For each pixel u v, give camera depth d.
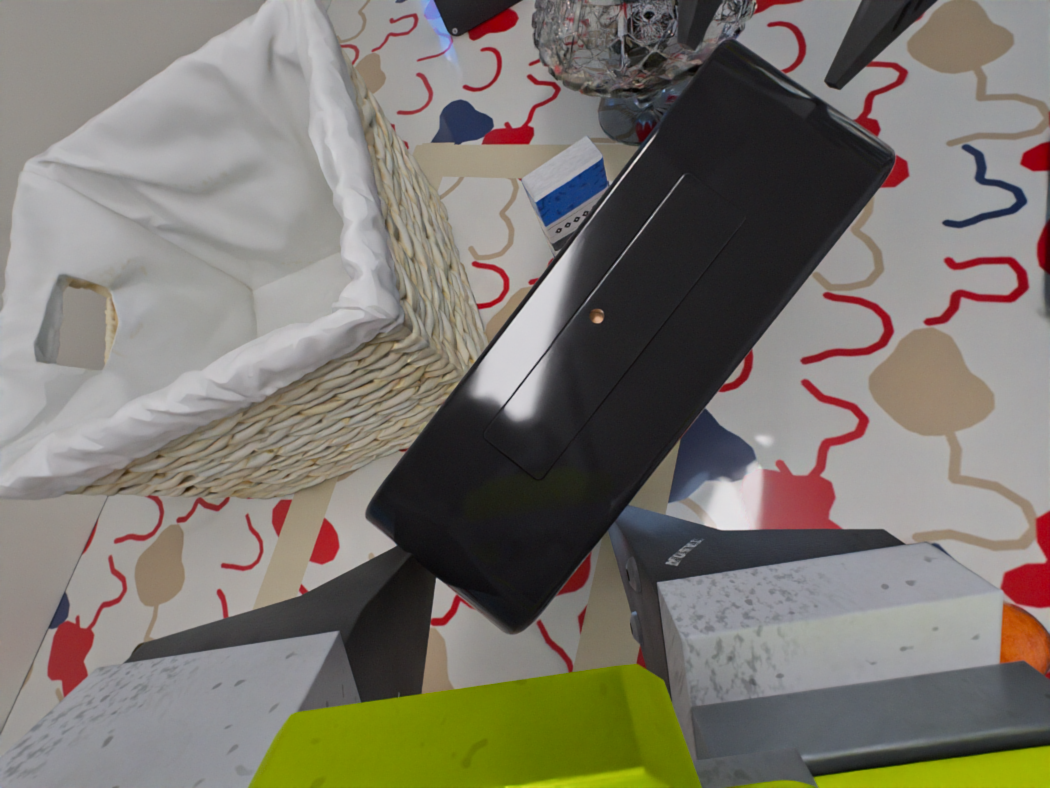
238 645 0.076
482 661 0.357
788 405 0.346
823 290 0.362
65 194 0.358
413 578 0.107
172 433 0.259
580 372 0.102
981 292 0.331
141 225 0.406
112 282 0.370
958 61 0.383
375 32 0.619
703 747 0.057
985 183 0.351
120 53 0.463
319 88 0.265
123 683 0.068
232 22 0.553
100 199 0.381
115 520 0.507
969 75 0.377
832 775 0.051
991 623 0.057
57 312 0.332
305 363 0.237
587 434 0.103
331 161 0.252
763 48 0.440
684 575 0.073
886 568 0.063
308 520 0.437
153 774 0.053
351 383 0.284
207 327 0.439
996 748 0.052
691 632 0.059
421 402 0.345
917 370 0.329
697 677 0.059
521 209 0.468
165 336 0.397
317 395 0.281
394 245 0.278
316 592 0.093
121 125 0.347
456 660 0.363
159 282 0.410
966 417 0.313
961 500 0.301
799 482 0.330
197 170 0.382
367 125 0.322
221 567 0.450
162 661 0.071
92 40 0.443
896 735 0.053
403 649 0.094
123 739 0.058
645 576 0.077
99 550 0.501
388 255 0.250
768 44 0.439
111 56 0.457
